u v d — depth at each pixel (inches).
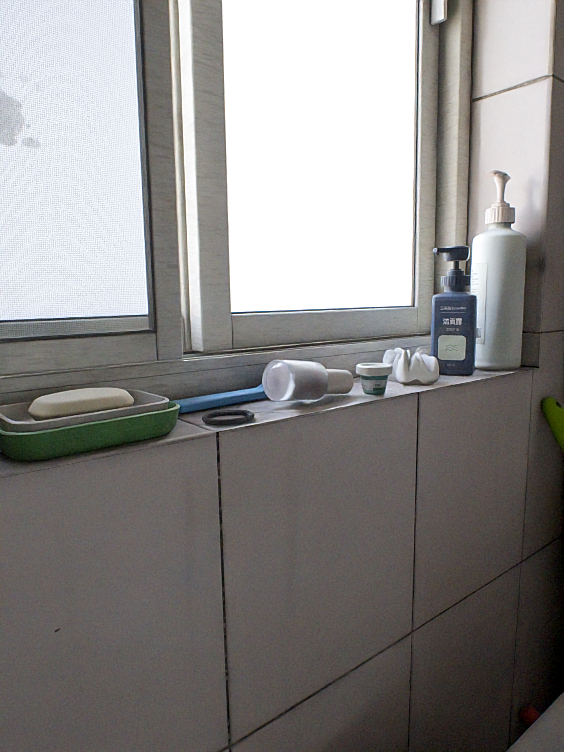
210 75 21.49
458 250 26.09
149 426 15.36
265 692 18.87
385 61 28.19
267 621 18.56
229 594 17.38
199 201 21.82
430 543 24.31
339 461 19.95
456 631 26.66
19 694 13.48
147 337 19.48
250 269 24.28
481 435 26.03
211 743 17.59
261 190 24.18
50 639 13.85
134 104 18.41
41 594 13.58
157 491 15.35
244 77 22.97
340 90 26.46
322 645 20.48
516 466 28.62
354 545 21.01
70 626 14.15
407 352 26.17
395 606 23.17
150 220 19.03
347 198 27.55
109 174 18.16
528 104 27.85
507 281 27.43
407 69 29.32
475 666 28.33
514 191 28.99
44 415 14.44
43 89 16.57
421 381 24.14
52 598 13.77
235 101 22.83
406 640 24.00
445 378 26.08
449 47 29.76
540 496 30.88
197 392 21.22
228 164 22.96
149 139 18.70
